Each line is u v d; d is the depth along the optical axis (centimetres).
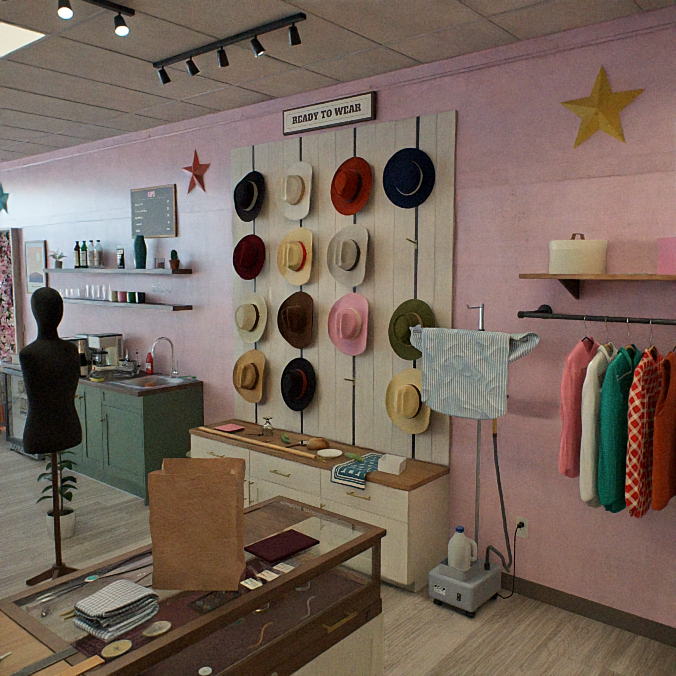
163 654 163.8
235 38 335.1
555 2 294.5
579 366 300.7
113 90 442.2
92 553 421.3
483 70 358.8
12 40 344.7
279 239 467.7
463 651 314.4
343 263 411.1
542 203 343.6
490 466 375.4
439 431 393.2
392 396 409.3
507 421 366.3
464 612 350.0
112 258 614.8
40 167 690.2
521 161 348.9
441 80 375.8
